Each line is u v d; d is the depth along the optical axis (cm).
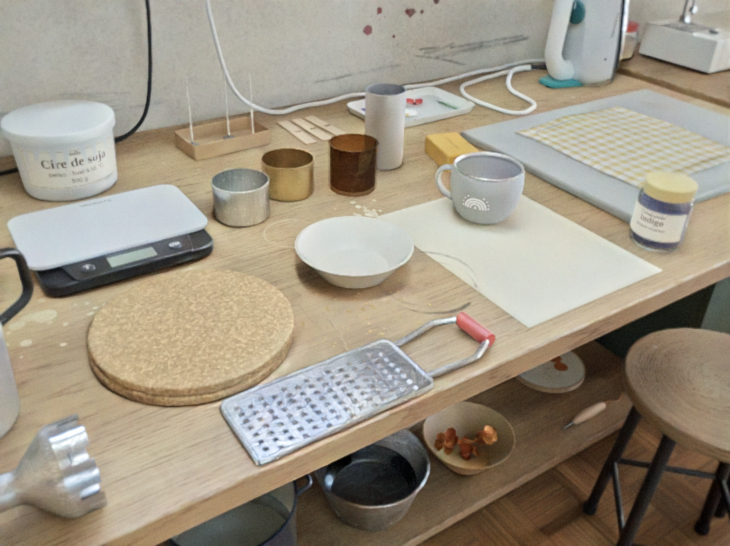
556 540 136.1
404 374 59.3
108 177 87.9
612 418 140.8
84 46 97.4
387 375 59.4
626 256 78.3
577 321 67.5
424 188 91.7
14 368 59.4
